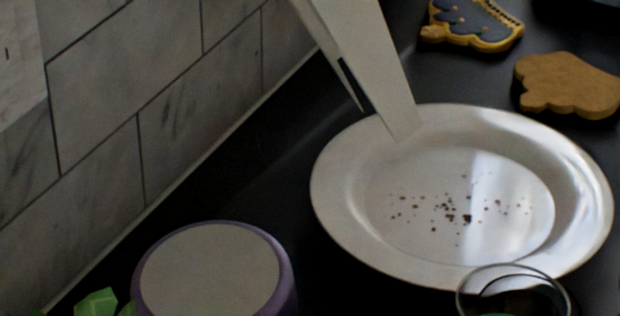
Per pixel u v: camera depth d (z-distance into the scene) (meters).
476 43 0.972
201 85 0.825
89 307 0.471
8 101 0.631
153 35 0.751
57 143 0.693
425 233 0.783
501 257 0.764
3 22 0.606
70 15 0.667
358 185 0.815
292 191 0.827
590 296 0.746
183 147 0.828
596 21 1.014
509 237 0.780
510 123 0.862
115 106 0.736
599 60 0.965
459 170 0.837
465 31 0.982
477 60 0.963
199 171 0.844
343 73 0.530
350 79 0.531
